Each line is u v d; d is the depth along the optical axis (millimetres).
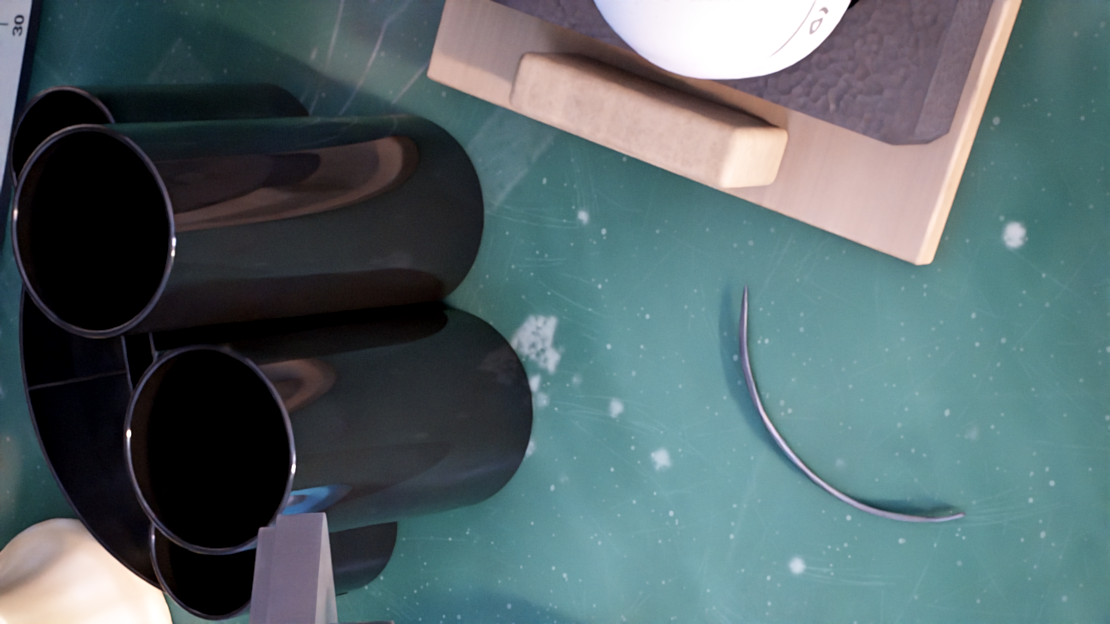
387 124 754
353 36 786
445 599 800
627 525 762
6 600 839
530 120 758
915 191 689
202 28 815
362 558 793
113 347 850
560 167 755
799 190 707
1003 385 694
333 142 723
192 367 714
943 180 685
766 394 732
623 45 704
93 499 847
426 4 770
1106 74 667
